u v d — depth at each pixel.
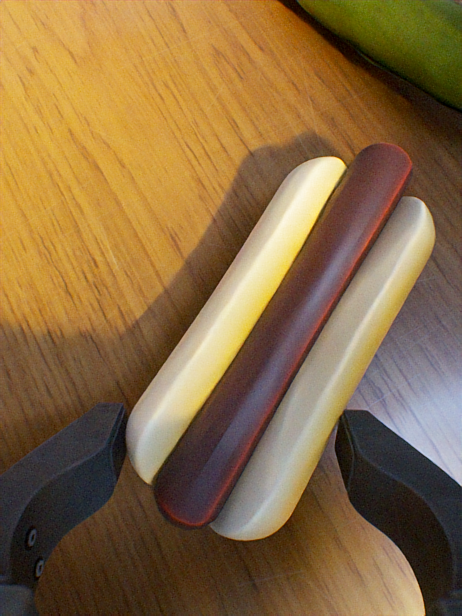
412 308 0.180
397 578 0.154
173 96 0.213
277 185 0.198
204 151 0.204
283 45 0.219
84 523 0.163
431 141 0.201
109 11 0.230
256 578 0.155
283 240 0.147
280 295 0.146
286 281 0.148
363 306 0.140
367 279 0.143
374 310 0.138
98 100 0.215
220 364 0.140
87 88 0.217
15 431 0.173
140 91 0.215
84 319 0.184
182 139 0.206
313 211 0.151
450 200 0.192
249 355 0.139
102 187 0.201
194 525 0.119
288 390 0.140
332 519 0.160
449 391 0.170
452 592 0.077
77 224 0.197
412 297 0.181
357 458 0.121
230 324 0.142
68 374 0.178
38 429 0.173
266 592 0.154
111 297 0.186
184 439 0.130
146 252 0.191
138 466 0.125
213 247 0.191
